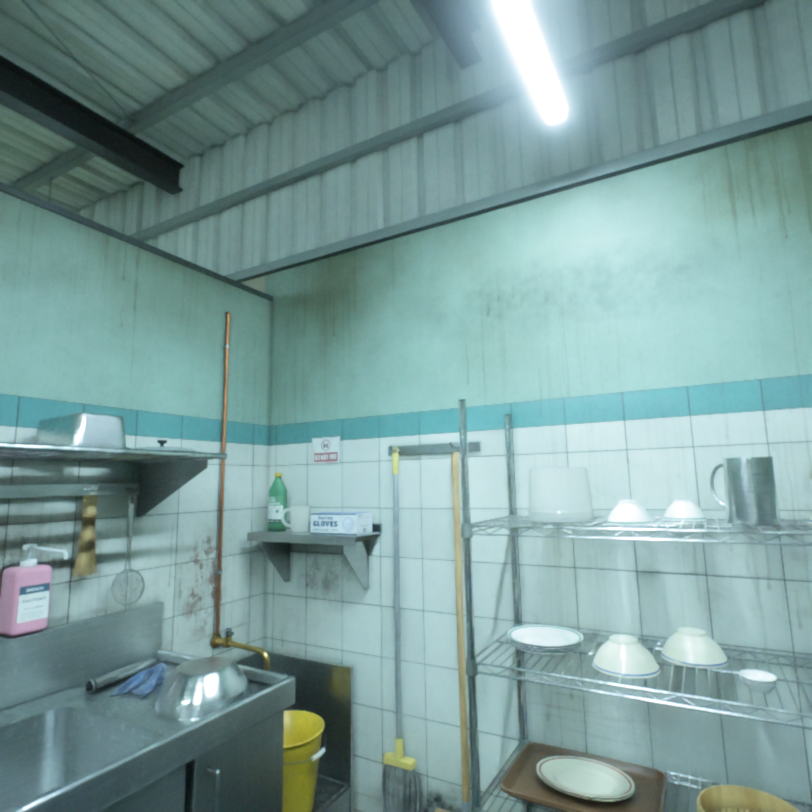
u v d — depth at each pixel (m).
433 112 2.398
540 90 1.569
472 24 2.257
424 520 2.122
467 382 2.103
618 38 1.972
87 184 3.576
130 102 2.811
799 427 1.555
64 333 1.793
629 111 1.958
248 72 2.509
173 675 1.524
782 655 1.489
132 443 1.971
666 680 1.641
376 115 2.565
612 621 1.737
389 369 2.295
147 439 2.026
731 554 1.599
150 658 1.846
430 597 2.067
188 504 2.160
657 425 1.743
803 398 1.558
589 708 1.739
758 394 1.615
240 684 1.552
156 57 2.513
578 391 1.884
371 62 2.564
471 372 2.100
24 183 3.432
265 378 2.614
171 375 2.145
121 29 2.360
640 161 1.876
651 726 1.646
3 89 2.377
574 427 1.875
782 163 1.660
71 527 1.756
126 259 2.018
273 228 2.822
